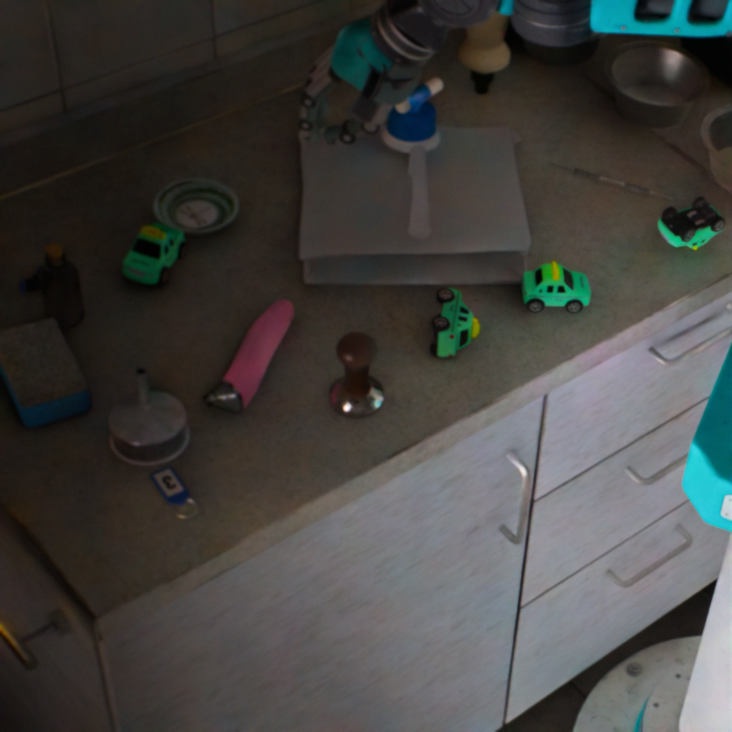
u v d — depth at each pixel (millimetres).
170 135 1992
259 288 1842
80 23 1825
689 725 2369
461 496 1904
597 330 1884
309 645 1871
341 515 1745
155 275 1800
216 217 1896
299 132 2007
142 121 1950
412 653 2067
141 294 1807
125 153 1957
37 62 1817
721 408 1825
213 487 1645
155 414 1641
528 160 2069
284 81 2074
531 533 2093
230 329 1793
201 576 1596
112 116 1913
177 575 1568
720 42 2255
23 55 1798
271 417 1718
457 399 1777
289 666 1868
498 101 2141
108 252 1842
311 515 1667
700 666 2281
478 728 2367
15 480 1611
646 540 2371
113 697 1665
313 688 1941
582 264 1955
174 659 1691
